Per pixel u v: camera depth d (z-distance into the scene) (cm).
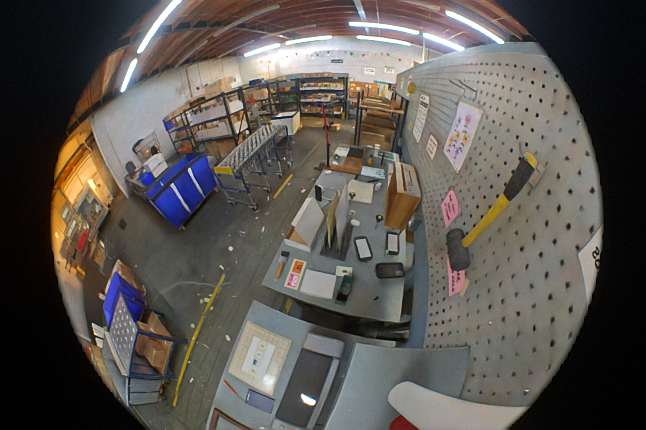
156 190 177.2
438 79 50.7
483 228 22.7
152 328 79.9
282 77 474.3
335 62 591.9
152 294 126.8
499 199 18.0
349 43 481.0
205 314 130.4
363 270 83.0
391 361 19.6
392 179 111.5
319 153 353.9
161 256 172.2
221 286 156.4
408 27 218.5
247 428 20.6
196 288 149.6
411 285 80.9
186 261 172.9
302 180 284.1
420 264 63.2
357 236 95.2
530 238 11.7
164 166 192.2
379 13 169.2
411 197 78.4
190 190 201.2
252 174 305.3
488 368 8.9
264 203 246.8
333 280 75.4
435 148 64.1
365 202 116.3
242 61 619.2
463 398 8.4
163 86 277.7
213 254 184.2
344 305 68.2
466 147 36.7
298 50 557.1
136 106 197.2
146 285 132.6
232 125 269.9
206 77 484.0
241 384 40.3
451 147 47.6
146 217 233.5
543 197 8.6
